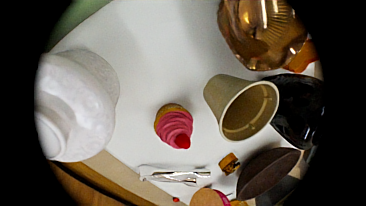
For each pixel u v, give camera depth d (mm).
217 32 184
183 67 196
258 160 330
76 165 1058
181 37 175
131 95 195
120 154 244
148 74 187
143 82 190
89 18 136
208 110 248
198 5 161
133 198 1524
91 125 102
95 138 110
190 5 159
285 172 406
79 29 138
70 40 140
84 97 92
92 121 101
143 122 223
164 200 378
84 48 150
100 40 151
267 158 312
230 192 488
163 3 150
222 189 448
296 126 153
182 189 368
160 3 149
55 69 78
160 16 156
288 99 167
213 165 346
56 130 77
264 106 184
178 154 286
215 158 332
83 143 108
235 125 200
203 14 168
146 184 312
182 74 201
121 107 200
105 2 122
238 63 217
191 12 163
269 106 176
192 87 216
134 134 230
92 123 102
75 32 138
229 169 314
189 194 396
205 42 186
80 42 145
